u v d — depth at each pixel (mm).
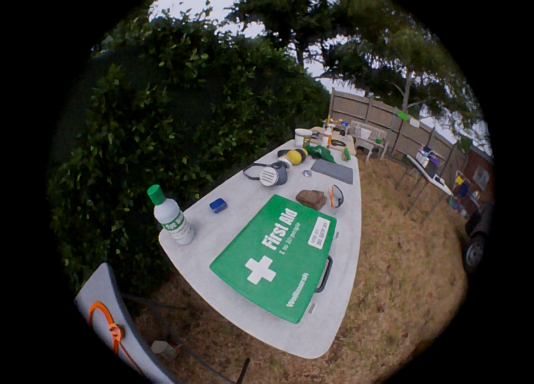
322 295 224
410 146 2725
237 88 784
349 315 531
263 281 192
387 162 2865
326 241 256
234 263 216
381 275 725
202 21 209
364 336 341
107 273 139
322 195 484
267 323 177
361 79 3370
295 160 677
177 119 552
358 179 629
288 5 1091
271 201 357
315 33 2520
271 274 203
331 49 3867
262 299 165
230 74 680
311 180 602
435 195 1622
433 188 1891
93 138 166
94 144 186
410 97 3481
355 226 384
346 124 2469
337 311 184
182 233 291
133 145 385
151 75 295
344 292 220
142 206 514
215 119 783
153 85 336
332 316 176
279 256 232
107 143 252
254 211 442
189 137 671
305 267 212
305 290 176
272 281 192
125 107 265
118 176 351
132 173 422
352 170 679
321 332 149
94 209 198
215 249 320
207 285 237
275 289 180
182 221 288
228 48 495
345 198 502
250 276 198
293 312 145
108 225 306
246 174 598
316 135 1163
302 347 124
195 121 659
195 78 497
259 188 545
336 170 669
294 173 648
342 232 369
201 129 681
